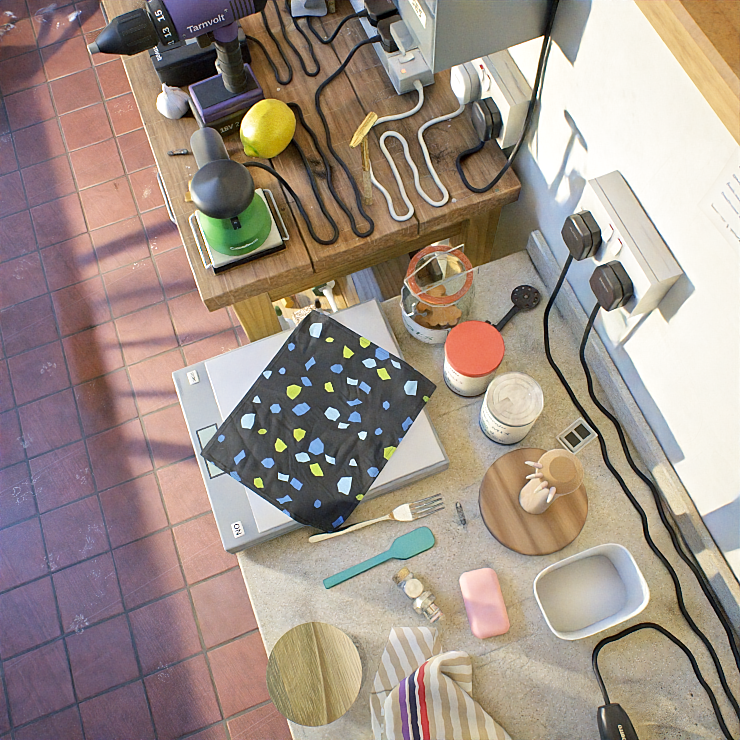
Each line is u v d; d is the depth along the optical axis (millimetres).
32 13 2447
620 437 1004
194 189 908
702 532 908
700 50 288
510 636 921
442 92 1100
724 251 677
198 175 914
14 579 1750
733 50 283
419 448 970
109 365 1948
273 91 1118
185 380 1027
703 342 769
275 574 965
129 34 883
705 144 647
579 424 1009
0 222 2138
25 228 2125
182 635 1683
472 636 924
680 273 753
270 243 992
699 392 814
